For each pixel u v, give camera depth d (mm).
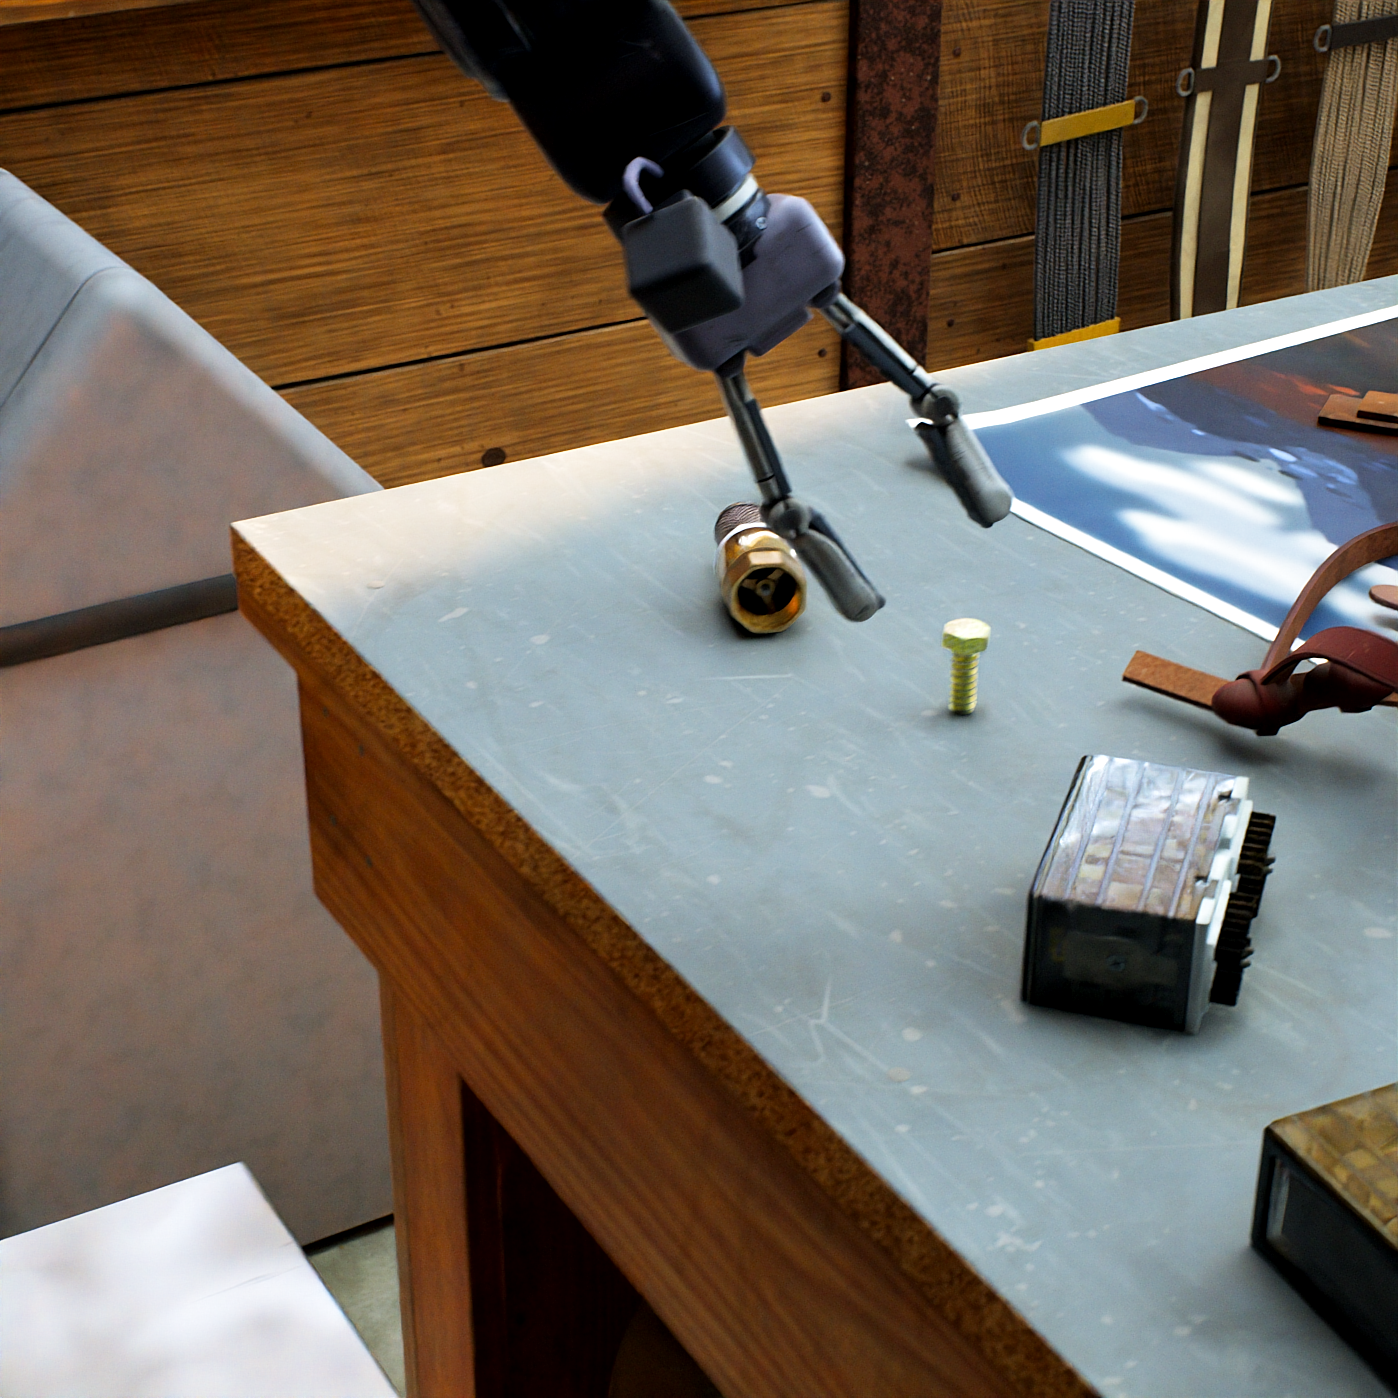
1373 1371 664
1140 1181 733
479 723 972
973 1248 708
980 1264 702
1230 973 799
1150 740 961
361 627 1043
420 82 2310
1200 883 799
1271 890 869
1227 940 788
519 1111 1039
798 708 983
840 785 931
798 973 825
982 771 940
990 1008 808
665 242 666
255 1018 2018
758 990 817
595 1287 1364
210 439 1799
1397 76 2819
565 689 996
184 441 1789
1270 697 935
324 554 1105
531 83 721
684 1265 927
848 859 887
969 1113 761
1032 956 802
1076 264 2692
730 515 1088
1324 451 1204
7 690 1793
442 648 1027
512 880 936
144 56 2174
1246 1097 768
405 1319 1320
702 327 744
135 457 1774
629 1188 956
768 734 965
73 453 1749
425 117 2327
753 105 2496
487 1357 1243
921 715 978
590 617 1051
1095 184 2665
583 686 998
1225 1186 731
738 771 940
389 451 2448
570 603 1063
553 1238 1334
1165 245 2828
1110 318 2748
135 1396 835
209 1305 873
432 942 1084
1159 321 2869
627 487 1168
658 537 1120
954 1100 767
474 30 703
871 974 825
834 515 1141
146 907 1924
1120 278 2815
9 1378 842
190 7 2176
